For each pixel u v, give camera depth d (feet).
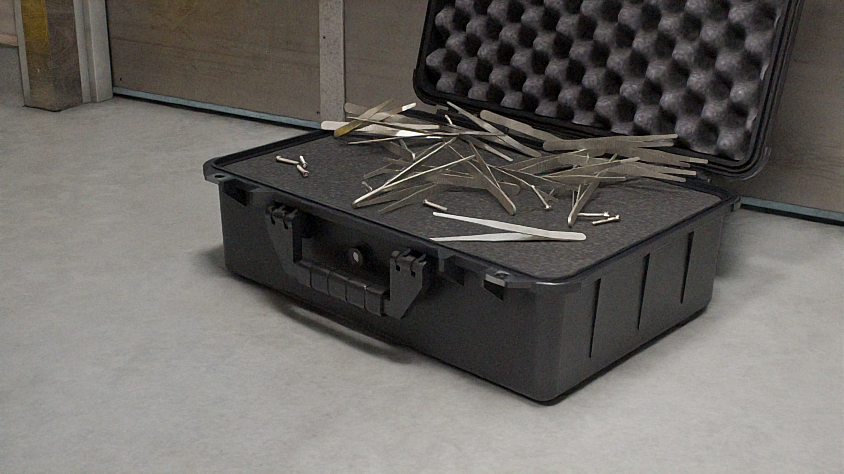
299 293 3.920
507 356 3.350
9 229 4.585
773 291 4.129
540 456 3.114
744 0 3.932
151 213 4.770
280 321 3.853
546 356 3.267
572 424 3.269
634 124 4.124
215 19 5.915
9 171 5.239
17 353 3.620
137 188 5.050
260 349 3.666
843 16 4.458
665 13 4.088
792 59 4.599
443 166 3.811
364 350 3.669
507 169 3.914
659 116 4.114
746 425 3.276
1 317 3.854
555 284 3.139
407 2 5.351
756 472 3.056
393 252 3.426
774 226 4.724
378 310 3.507
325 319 3.872
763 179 4.807
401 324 3.618
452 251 3.337
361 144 4.335
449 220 3.614
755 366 3.604
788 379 3.529
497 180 3.953
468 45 4.656
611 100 4.216
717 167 3.939
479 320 3.383
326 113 5.739
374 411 3.321
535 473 3.038
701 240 3.749
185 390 3.419
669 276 3.653
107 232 4.569
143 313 3.896
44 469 3.025
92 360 3.584
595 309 3.355
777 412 3.345
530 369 3.304
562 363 3.309
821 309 3.995
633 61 4.185
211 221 4.694
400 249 3.520
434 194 3.829
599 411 3.337
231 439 3.172
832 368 3.598
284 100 5.864
